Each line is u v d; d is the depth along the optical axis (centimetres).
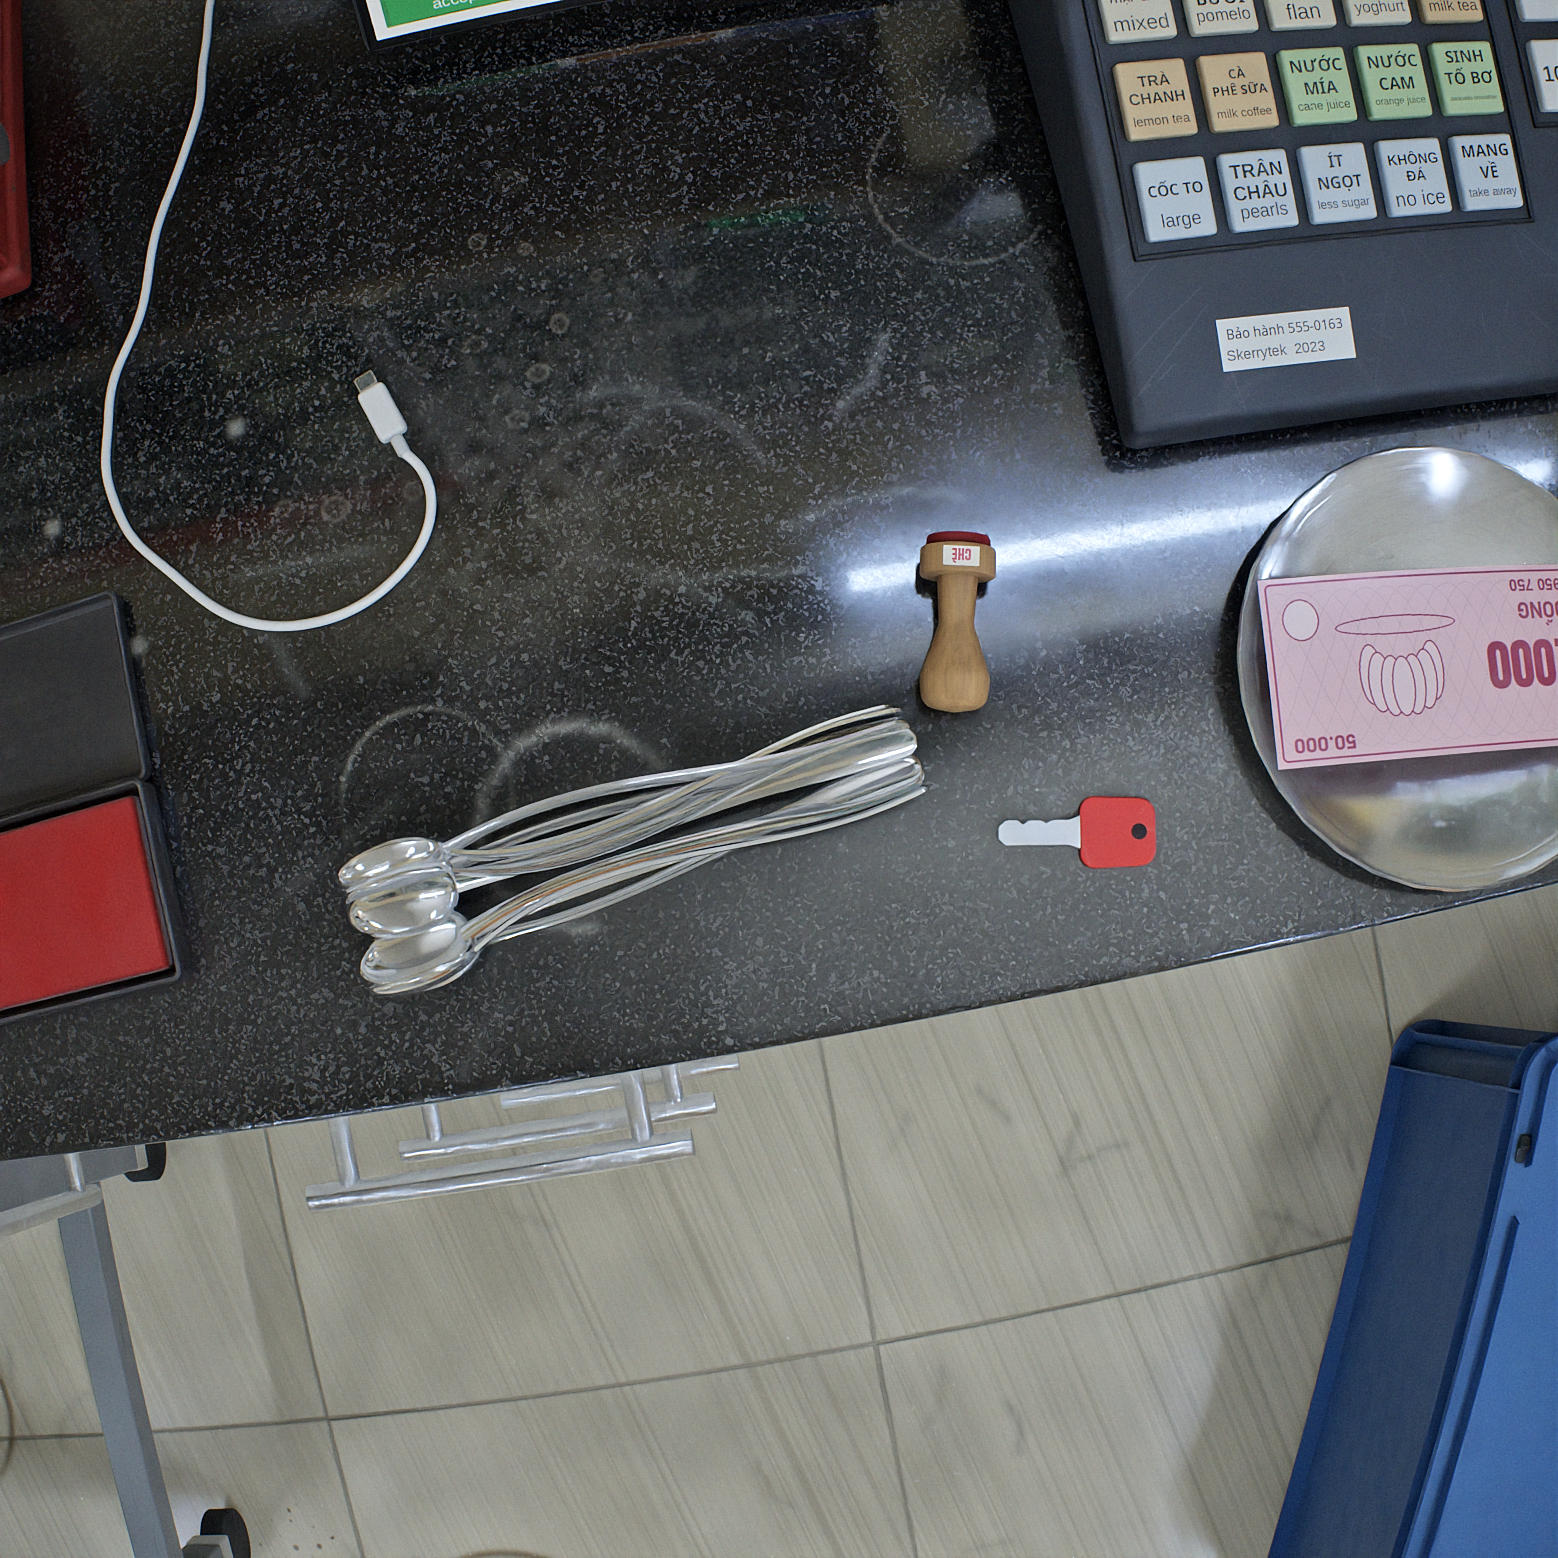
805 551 59.3
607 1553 141.8
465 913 58.1
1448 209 55.2
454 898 56.1
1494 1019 146.6
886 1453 142.9
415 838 55.6
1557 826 56.9
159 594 59.2
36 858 56.9
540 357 60.1
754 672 58.9
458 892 56.2
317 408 59.9
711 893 58.1
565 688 58.8
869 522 59.4
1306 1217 144.9
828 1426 143.2
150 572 59.3
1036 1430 143.0
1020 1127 145.8
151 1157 141.3
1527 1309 112.9
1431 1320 123.9
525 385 60.0
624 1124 86.1
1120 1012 146.8
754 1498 142.5
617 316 60.2
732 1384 143.6
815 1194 145.3
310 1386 143.5
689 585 59.2
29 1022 57.6
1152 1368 143.5
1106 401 59.9
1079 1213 145.0
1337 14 54.2
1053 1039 146.6
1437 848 57.1
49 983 56.4
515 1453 142.8
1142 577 59.2
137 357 60.2
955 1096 146.1
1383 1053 146.3
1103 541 59.3
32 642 58.8
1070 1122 145.9
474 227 60.6
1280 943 58.0
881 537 59.4
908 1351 143.8
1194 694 58.8
